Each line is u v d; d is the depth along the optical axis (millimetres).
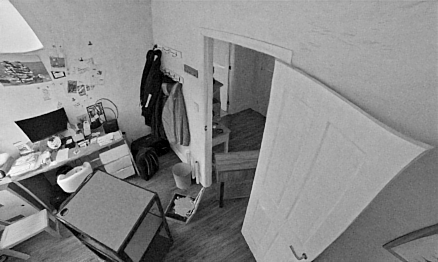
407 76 630
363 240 996
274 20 1027
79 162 2843
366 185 671
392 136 549
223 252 2108
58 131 2265
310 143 981
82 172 2122
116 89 2688
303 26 897
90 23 2002
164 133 2662
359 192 708
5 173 1891
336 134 803
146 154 2718
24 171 1886
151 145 3104
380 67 681
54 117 2170
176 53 2137
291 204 1237
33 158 2011
